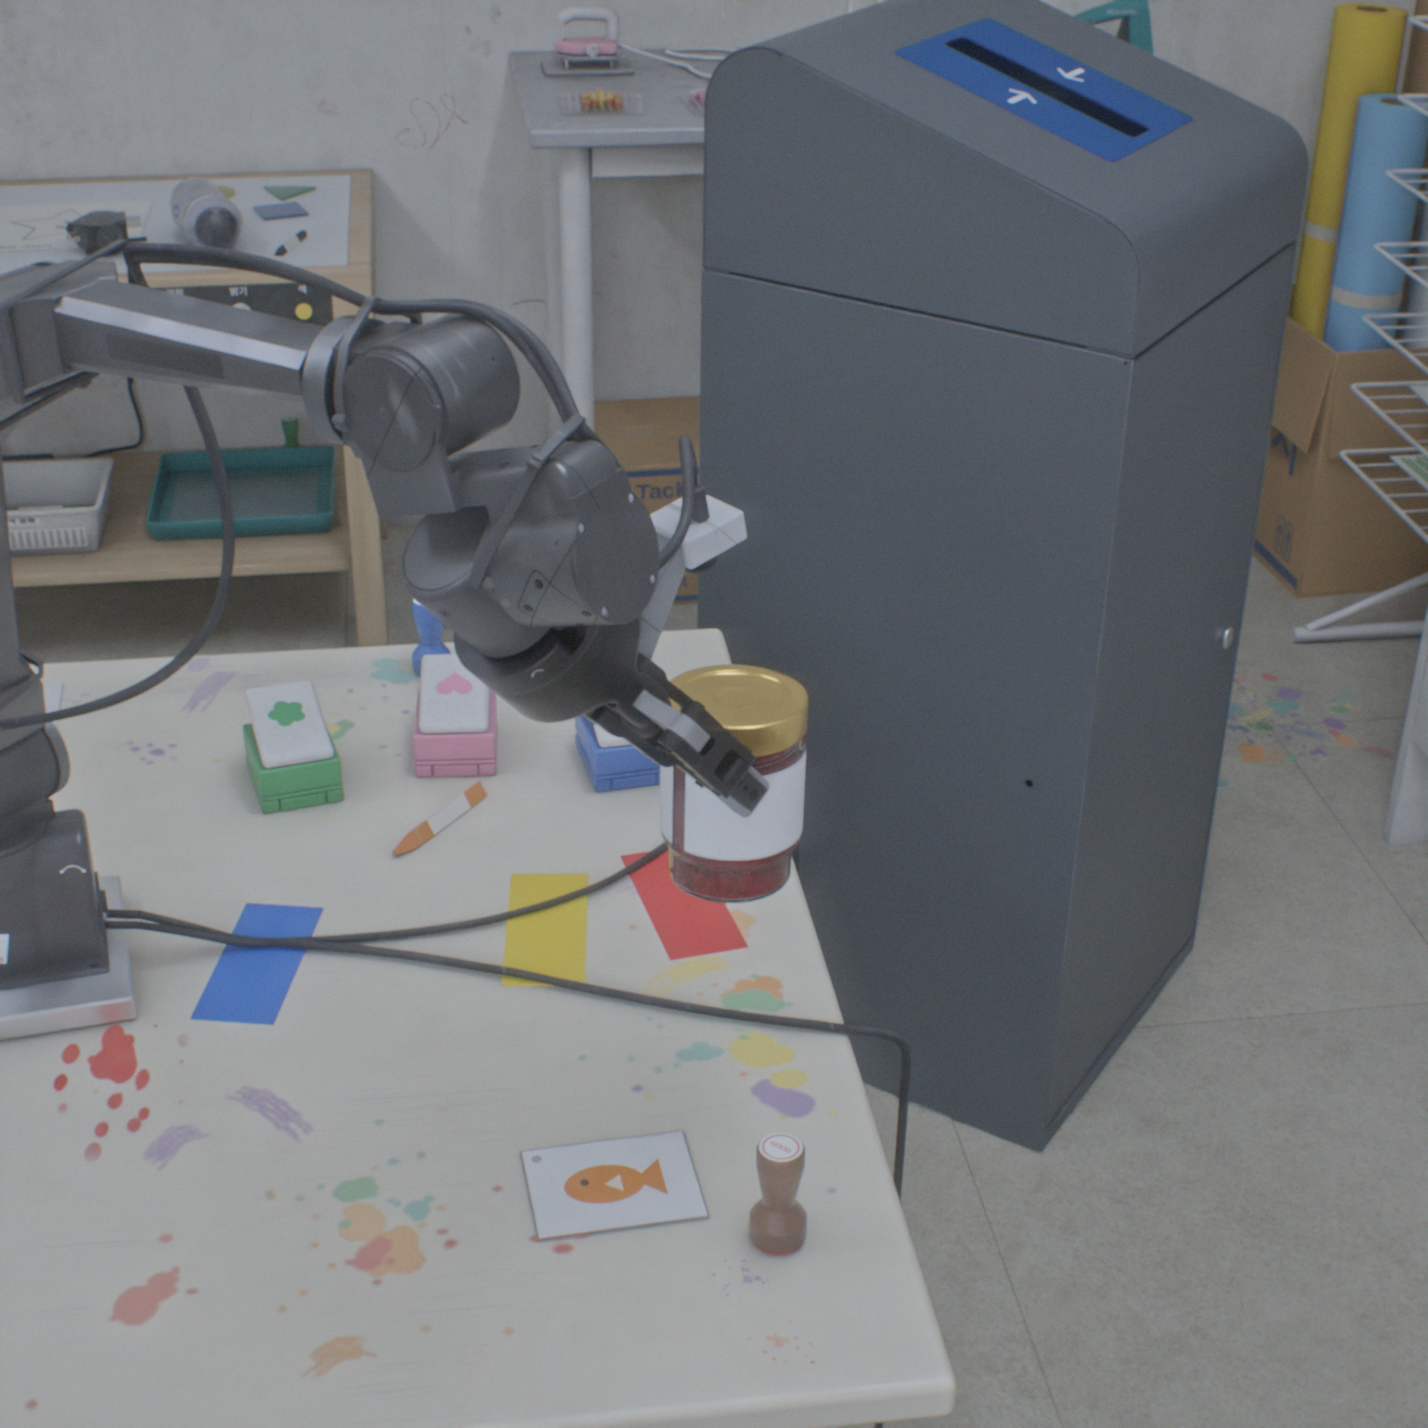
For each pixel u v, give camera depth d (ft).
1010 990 6.518
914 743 6.323
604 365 10.601
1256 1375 5.926
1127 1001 7.139
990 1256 6.329
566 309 9.027
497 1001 4.152
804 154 5.698
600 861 4.590
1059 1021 6.513
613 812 4.764
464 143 9.963
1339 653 9.767
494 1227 3.601
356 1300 3.447
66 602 10.021
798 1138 3.814
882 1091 6.993
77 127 9.669
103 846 4.608
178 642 9.683
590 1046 4.034
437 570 3.014
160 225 9.096
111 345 3.183
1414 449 9.363
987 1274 6.263
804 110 5.642
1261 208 6.015
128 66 9.571
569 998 4.164
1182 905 7.419
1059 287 5.461
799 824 3.589
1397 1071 7.115
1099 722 6.036
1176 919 7.401
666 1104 3.890
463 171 10.027
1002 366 5.644
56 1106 3.852
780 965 4.270
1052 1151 6.744
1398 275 9.709
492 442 10.715
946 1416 5.785
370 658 5.384
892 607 6.161
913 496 5.965
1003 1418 5.781
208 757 4.945
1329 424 9.826
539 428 10.714
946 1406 3.332
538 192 10.128
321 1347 3.352
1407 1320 6.114
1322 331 10.222
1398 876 8.152
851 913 6.737
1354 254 9.679
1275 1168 6.685
